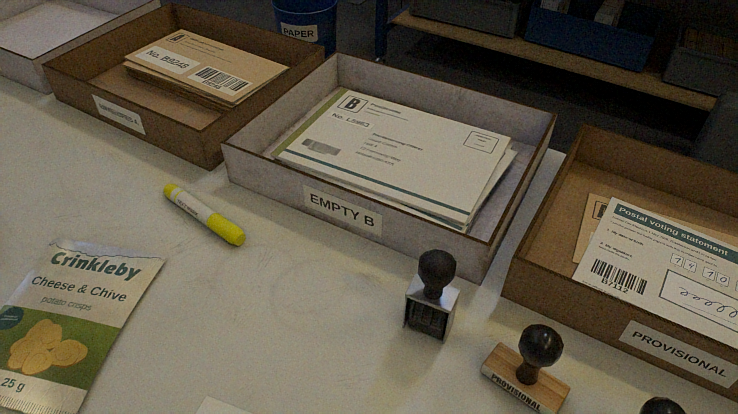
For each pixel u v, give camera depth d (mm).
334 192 506
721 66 1747
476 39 2103
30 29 863
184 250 513
